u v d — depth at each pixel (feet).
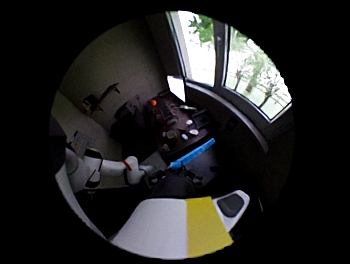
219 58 0.381
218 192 1.396
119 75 1.742
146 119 3.468
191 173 0.496
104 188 1.484
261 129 0.394
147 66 2.116
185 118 2.229
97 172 0.411
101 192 1.130
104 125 3.545
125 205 1.833
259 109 0.340
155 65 2.233
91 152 0.407
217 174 1.487
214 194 1.438
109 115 3.314
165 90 4.095
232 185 1.160
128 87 2.714
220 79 0.792
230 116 1.160
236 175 1.346
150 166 2.069
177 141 1.882
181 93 1.927
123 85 2.413
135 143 5.567
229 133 1.447
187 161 0.610
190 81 1.924
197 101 2.342
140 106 4.324
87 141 1.695
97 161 0.478
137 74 2.305
